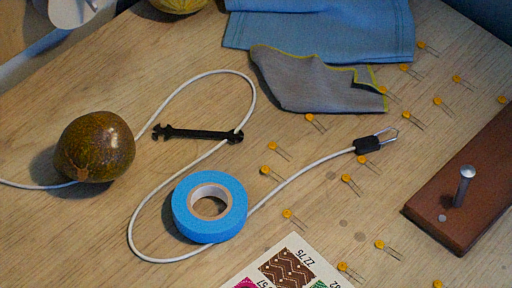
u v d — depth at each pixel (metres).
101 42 1.161
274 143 1.072
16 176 1.042
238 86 1.124
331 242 1.002
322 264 0.985
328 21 1.182
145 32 1.172
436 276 0.980
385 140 1.082
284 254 0.992
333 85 1.121
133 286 0.966
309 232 1.008
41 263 0.978
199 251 0.988
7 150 1.062
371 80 1.131
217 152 1.067
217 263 0.984
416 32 1.183
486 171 1.040
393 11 1.187
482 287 0.972
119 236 1.000
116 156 0.977
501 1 1.170
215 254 0.990
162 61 1.145
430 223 1.000
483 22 1.215
